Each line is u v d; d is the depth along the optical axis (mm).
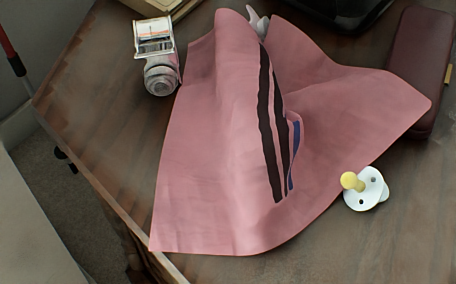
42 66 1252
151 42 684
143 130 691
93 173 664
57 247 918
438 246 604
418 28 711
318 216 627
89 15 791
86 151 679
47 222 868
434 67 680
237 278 595
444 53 690
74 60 751
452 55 734
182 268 602
